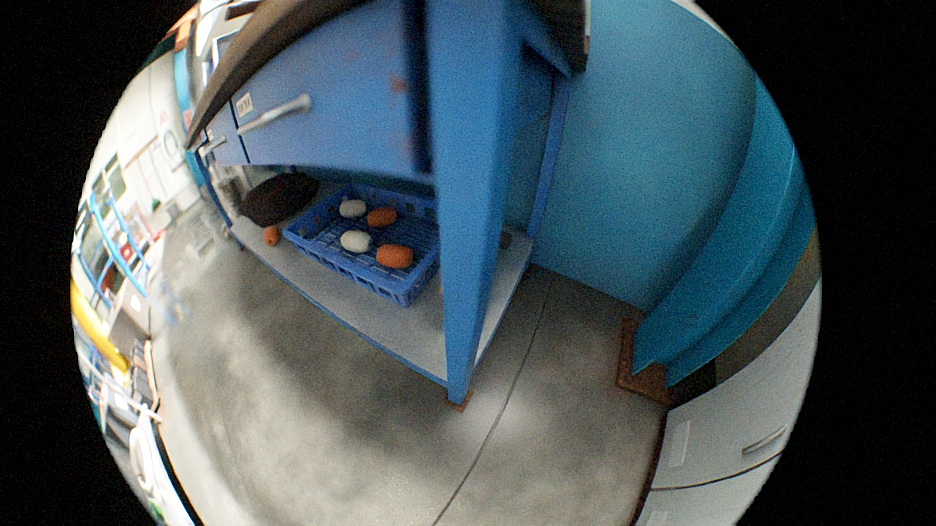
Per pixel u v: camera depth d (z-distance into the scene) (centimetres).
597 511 35.4
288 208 93.5
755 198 13.7
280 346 73.8
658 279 66.9
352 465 50.0
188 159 165.7
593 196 64.4
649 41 17.9
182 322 76.8
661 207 51.2
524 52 19.2
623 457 45.3
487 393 64.8
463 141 11.9
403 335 57.9
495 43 6.8
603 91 39.3
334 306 63.8
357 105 13.0
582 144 54.8
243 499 32.6
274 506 35.2
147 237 140.8
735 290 28.2
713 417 23.5
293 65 11.3
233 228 99.4
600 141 50.9
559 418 57.8
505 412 60.7
